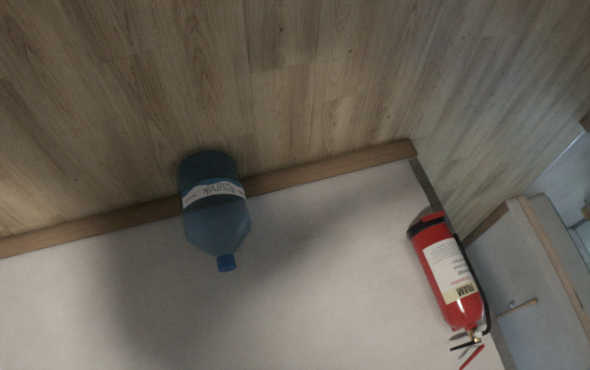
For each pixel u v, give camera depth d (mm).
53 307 1204
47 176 1110
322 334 1182
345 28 968
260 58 982
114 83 900
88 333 1163
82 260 1301
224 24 855
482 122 1646
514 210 2939
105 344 1148
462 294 1078
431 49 1126
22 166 1031
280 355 1147
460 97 1413
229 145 1273
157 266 1298
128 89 933
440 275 1132
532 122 1811
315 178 1474
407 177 1492
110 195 1311
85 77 852
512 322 3140
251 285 1268
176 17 798
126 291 1247
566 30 1195
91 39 769
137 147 1139
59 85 842
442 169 1978
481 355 1127
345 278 1281
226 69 981
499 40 1163
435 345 1153
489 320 1089
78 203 1290
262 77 1046
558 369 2548
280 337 1177
